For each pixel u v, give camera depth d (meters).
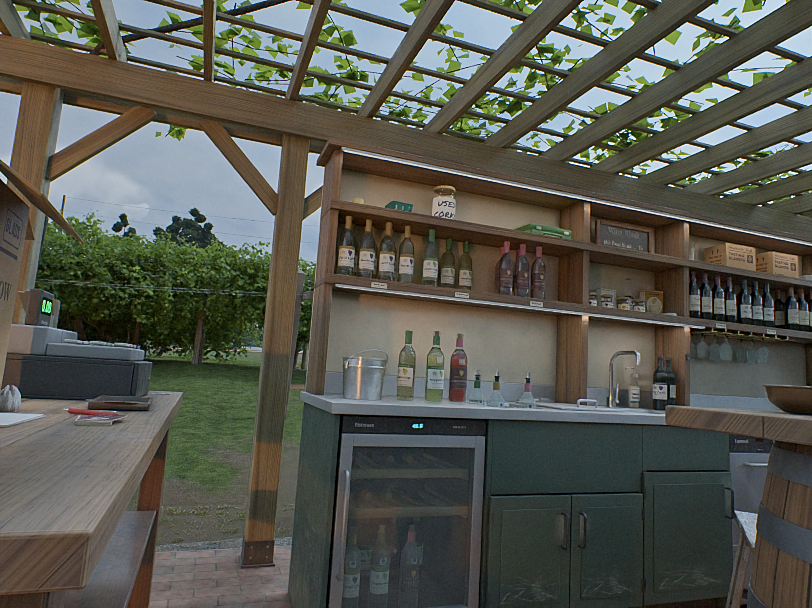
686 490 2.429
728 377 3.459
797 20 2.158
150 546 1.774
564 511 2.203
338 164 2.464
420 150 3.238
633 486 2.358
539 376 2.972
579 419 2.262
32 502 0.429
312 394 2.351
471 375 2.829
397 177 2.776
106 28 2.446
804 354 3.727
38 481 0.499
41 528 0.368
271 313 2.879
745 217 4.146
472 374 2.832
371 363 2.171
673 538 2.376
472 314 2.869
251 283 7.956
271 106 2.950
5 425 0.824
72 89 2.640
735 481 2.572
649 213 3.098
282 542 3.123
